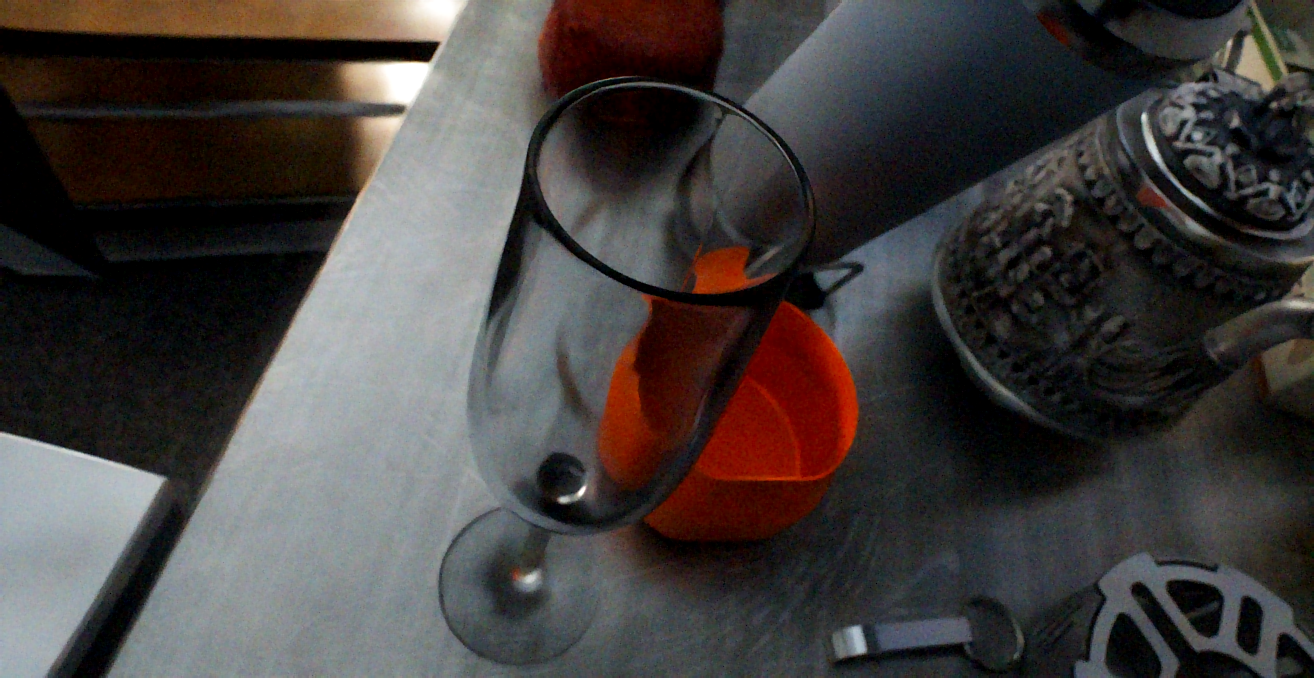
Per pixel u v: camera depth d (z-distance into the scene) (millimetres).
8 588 275
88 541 288
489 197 423
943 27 247
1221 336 303
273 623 295
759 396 396
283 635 294
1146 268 341
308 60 1111
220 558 302
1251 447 465
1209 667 382
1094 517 412
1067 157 373
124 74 1330
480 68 471
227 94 1361
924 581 369
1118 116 351
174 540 302
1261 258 324
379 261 386
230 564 302
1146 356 337
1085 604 340
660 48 426
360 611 304
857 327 439
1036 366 382
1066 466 424
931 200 316
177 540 302
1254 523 436
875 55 273
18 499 290
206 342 1302
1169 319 348
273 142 1334
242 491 316
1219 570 359
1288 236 332
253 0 1094
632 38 423
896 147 287
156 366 1261
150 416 1219
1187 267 334
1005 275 385
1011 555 388
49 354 1229
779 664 333
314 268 1421
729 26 551
